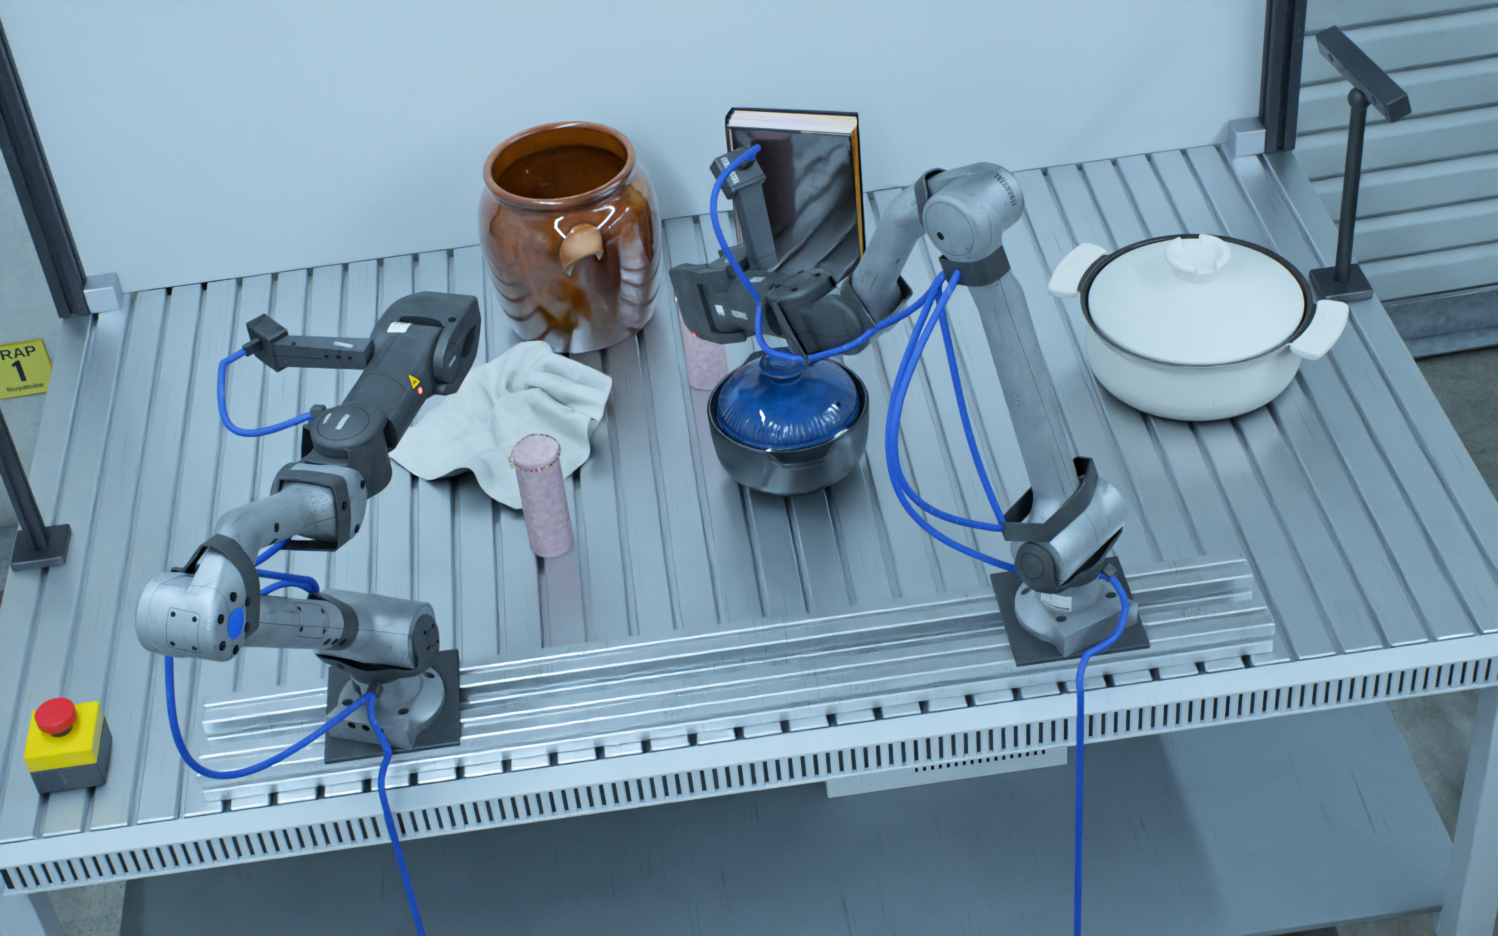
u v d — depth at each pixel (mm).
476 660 2267
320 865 2786
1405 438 2458
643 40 2770
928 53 2822
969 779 2795
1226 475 2439
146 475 2620
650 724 2208
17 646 2410
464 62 2763
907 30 2799
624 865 2740
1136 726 2211
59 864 2177
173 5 2676
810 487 2440
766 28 2777
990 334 2059
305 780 2199
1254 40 2859
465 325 2186
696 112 2841
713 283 2355
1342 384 2559
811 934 2631
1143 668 2221
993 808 2754
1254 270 2516
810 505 2466
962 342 2669
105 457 2674
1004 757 2777
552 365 2594
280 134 2800
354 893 2746
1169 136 2937
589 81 2798
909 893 2665
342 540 1993
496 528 2504
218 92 2754
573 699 2211
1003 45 2826
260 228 2883
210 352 2801
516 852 2773
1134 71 2869
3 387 3493
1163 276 2511
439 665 2258
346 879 2765
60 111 2749
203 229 2875
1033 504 2149
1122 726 2209
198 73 2736
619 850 2759
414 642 2122
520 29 2743
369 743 2182
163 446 2660
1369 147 3492
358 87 2770
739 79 2818
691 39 2775
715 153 2882
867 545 2406
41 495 2609
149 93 2746
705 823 2780
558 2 2725
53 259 2844
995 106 2881
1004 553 2375
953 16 2793
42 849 2182
